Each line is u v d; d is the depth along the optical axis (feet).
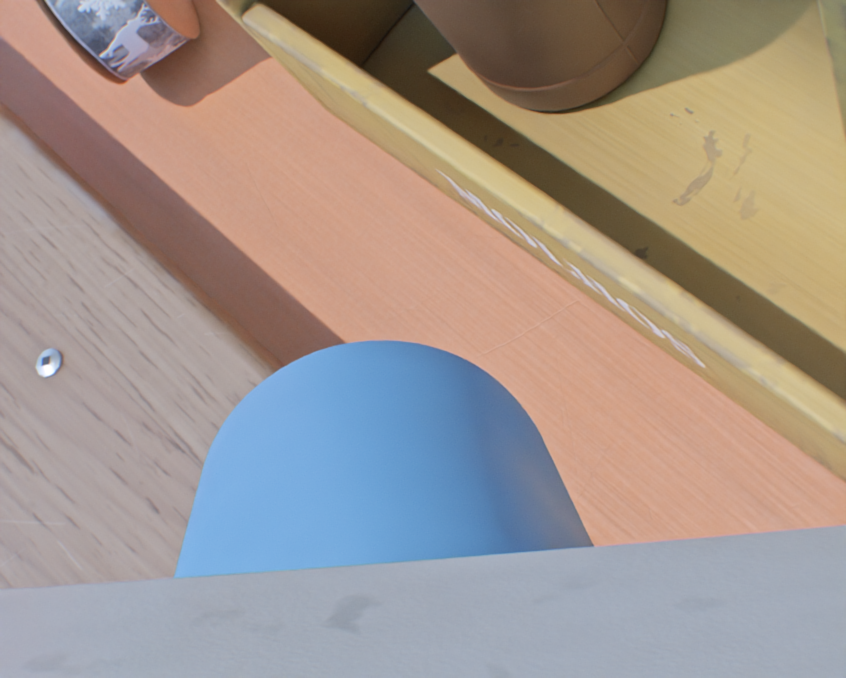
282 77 2.009
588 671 0.395
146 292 1.768
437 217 1.860
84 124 2.109
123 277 1.786
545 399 1.738
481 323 1.796
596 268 1.523
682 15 1.792
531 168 1.803
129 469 1.703
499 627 0.432
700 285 1.682
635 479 1.671
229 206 1.976
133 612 0.467
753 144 1.710
